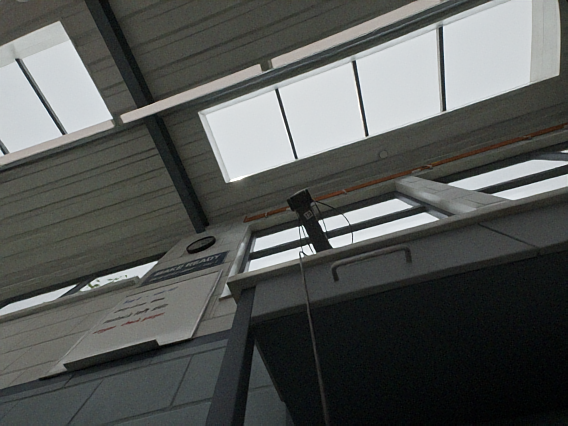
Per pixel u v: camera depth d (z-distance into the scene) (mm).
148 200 3137
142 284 2032
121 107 2758
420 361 495
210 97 2613
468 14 2604
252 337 464
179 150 2914
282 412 726
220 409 324
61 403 1058
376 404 540
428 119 2764
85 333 1526
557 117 2760
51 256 3436
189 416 808
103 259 3240
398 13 2144
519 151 2438
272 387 810
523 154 2414
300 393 532
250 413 753
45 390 1171
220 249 2261
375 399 535
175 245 2896
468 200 1641
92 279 3148
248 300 542
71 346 1469
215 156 2933
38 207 3187
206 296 1490
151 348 1183
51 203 3167
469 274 423
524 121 2790
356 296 444
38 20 2514
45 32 2590
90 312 1843
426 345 480
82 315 1843
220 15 2474
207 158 2964
